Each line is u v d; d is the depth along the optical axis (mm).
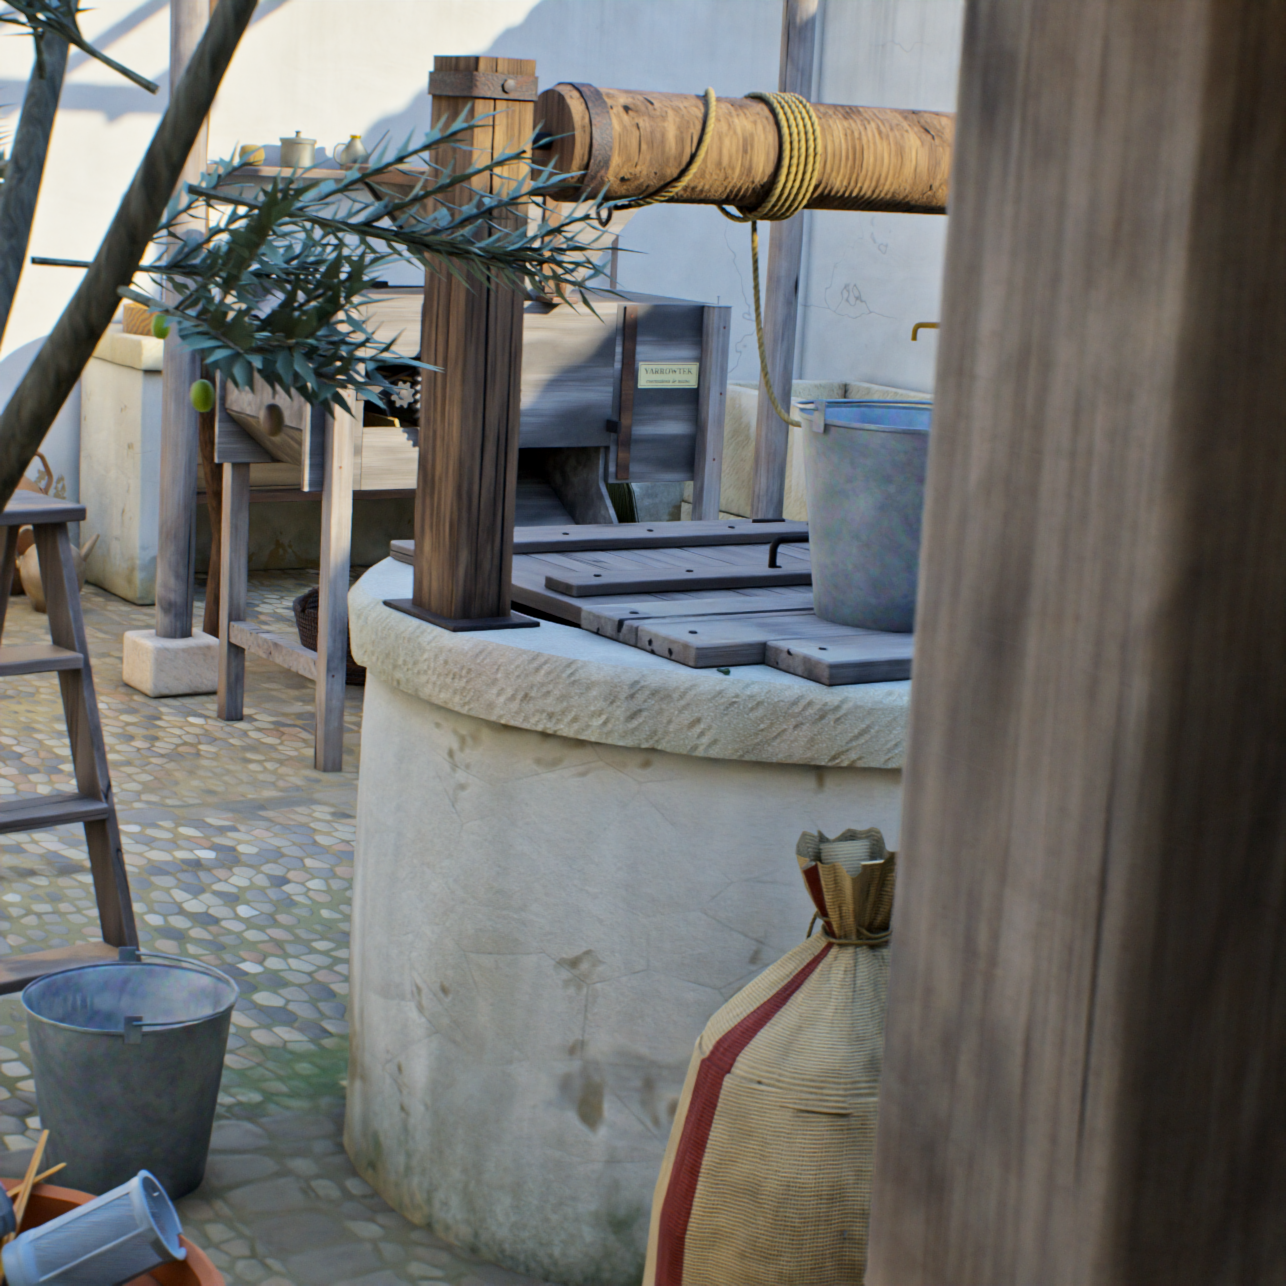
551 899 3260
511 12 8665
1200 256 706
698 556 3861
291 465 8074
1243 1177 780
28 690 6581
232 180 8247
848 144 3535
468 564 3353
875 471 3264
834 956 2677
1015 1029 786
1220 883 750
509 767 3289
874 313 9193
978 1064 801
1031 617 769
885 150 3570
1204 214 704
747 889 3173
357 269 1636
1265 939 765
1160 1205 762
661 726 3148
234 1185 3595
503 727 3289
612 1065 3258
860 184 3568
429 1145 3458
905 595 3305
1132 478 730
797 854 2710
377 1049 3575
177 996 3683
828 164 3525
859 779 3149
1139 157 721
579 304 6099
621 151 3342
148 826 5386
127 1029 3407
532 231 6014
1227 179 701
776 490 7557
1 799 5531
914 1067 828
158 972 3687
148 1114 3461
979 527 787
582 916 3241
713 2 9081
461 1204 3422
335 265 1697
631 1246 3285
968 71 779
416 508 3423
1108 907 748
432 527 3385
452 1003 3398
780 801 3154
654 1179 3263
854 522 3298
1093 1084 758
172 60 6369
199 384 1811
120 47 7969
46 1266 2242
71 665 3894
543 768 3254
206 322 1797
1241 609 733
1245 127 700
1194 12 700
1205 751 736
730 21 9134
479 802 3327
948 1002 812
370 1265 3367
